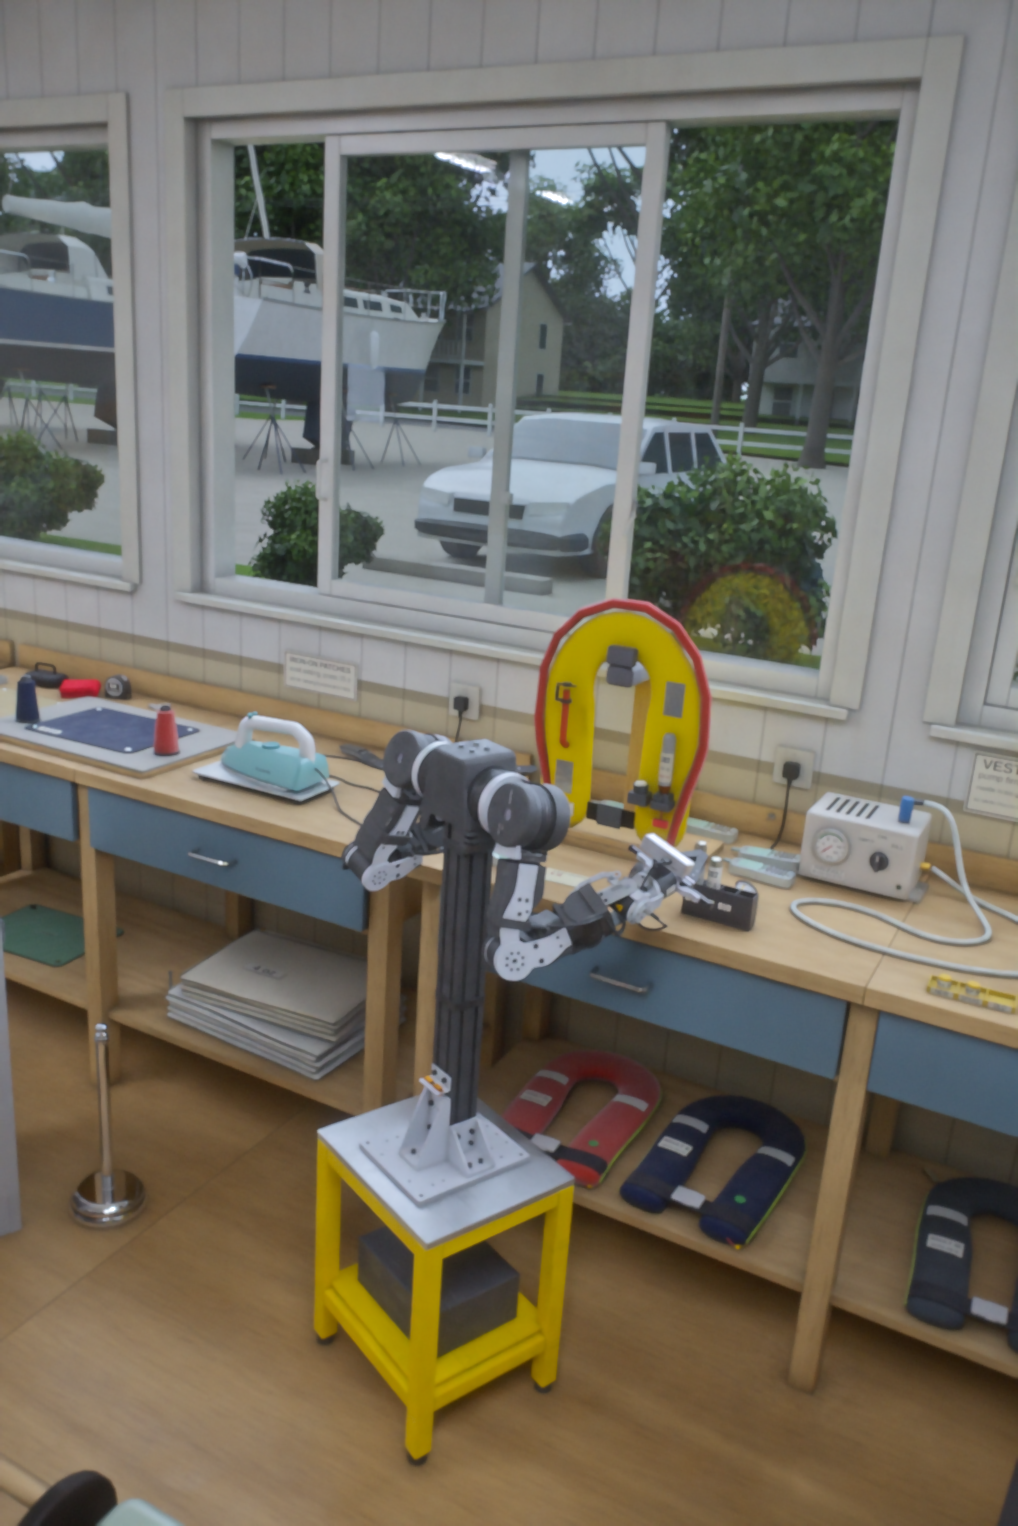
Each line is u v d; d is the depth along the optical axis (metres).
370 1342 2.174
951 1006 1.969
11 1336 2.308
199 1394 2.206
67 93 3.155
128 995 3.142
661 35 2.411
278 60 2.835
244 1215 2.682
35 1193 2.707
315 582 9.424
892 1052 2.035
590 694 2.493
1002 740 2.388
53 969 3.249
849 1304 2.232
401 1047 2.983
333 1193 2.236
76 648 3.627
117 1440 2.100
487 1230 2.027
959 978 2.070
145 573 3.421
